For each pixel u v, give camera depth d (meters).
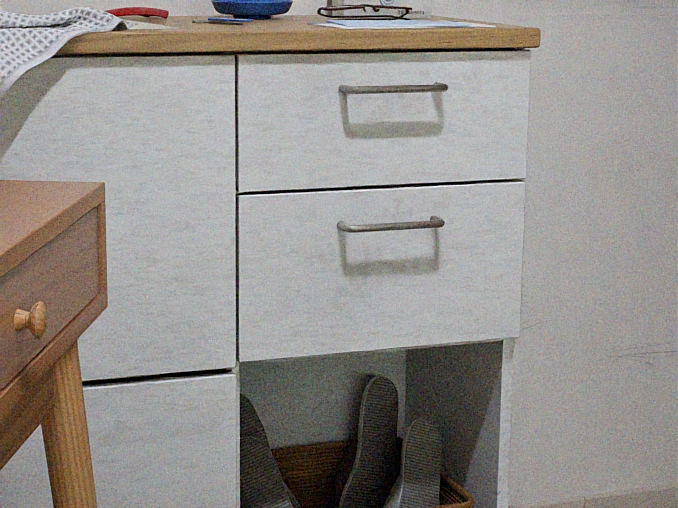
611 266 2.411
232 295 1.779
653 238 2.429
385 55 1.786
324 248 1.810
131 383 1.761
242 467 1.995
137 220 1.718
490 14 2.240
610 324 2.434
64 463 1.384
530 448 2.428
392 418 2.208
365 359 2.257
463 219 1.870
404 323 1.870
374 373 2.267
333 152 1.788
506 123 1.863
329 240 1.810
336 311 1.833
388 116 1.804
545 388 2.414
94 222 1.435
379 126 1.802
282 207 1.779
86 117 1.672
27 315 1.173
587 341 2.425
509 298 1.918
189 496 1.814
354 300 1.839
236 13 1.949
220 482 1.825
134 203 1.712
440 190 1.850
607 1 2.307
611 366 2.452
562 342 2.408
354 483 2.163
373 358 2.261
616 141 2.366
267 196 1.769
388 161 1.816
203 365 1.785
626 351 2.456
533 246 2.351
